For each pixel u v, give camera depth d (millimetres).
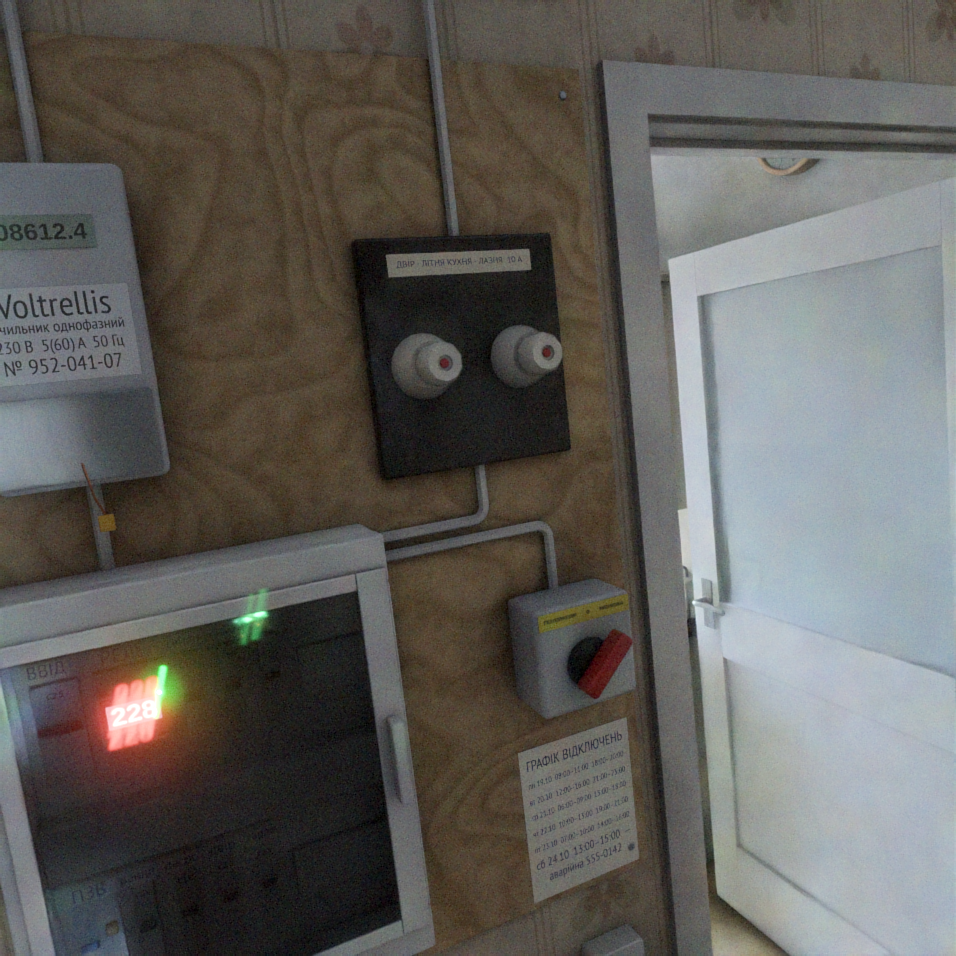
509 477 809
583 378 838
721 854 2303
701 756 2476
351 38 722
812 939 2002
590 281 833
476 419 769
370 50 730
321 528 730
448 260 744
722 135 950
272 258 694
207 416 681
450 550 787
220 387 683
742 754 2164
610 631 774
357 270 712
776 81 921
